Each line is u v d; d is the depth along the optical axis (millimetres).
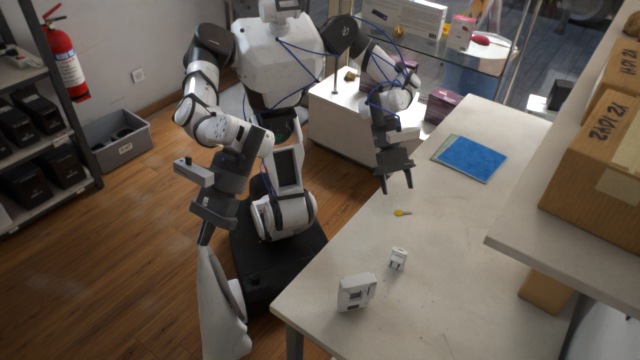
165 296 2097
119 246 2308
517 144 1588
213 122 976
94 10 2573
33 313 2007
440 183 1416
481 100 1804
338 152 2933
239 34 1333
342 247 1206
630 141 572
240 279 2023
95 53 2686
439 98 2394
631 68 770
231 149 943
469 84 2650
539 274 1032
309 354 1910
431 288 1117
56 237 2338
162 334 1954
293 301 1075
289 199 1685
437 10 2189
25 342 1904
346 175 2792
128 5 2732
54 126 2255
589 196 573
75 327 1964
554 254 570
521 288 1090
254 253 2094
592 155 550
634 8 1246
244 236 2170
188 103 1119
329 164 2867
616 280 543
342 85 2797
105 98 2868
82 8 2513
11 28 2264
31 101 2241
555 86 2045
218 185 939
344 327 1028
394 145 1267
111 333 1949
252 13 1383
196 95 1188
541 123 1694
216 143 974
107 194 2589
